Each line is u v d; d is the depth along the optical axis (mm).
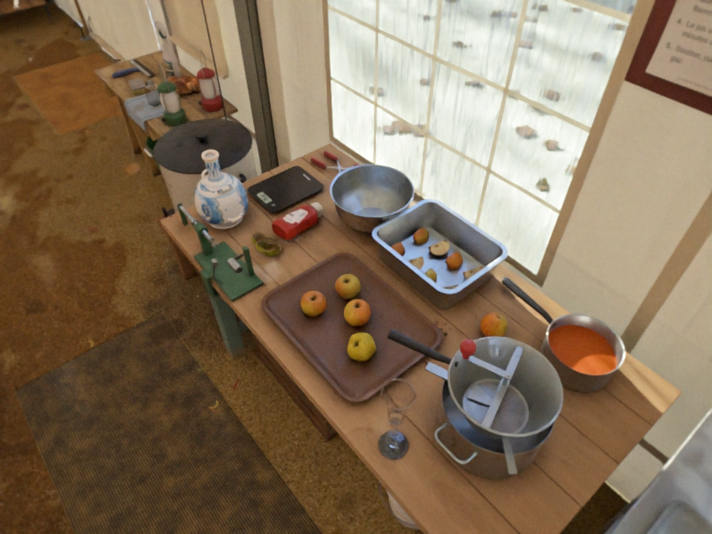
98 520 1772
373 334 1369
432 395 1249
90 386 2129
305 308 1368
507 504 1075
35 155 3256
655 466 1635
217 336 2299
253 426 2007
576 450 1154
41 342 2278
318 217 1674
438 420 1162
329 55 1943
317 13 1882
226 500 1817
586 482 1106
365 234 1639
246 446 1954
